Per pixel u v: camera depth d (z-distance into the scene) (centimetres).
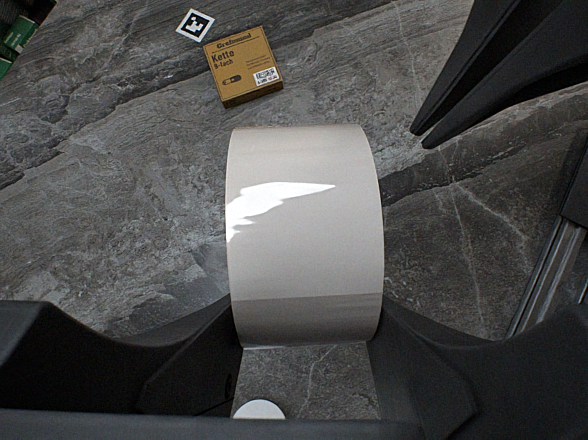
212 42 55.1
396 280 47.7
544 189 49.0
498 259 47.6
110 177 51.9
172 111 53.3
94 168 52.3
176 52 55.0
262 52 51.7
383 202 49.6
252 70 51.3
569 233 44.9
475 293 47.0
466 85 9.8
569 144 50.0
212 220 50.2
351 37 54.2
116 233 50.4
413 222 49.0
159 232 50.2
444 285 47.4
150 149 52.4
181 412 7.3
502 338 45.9
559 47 6.4
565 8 6.0
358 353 46.3
